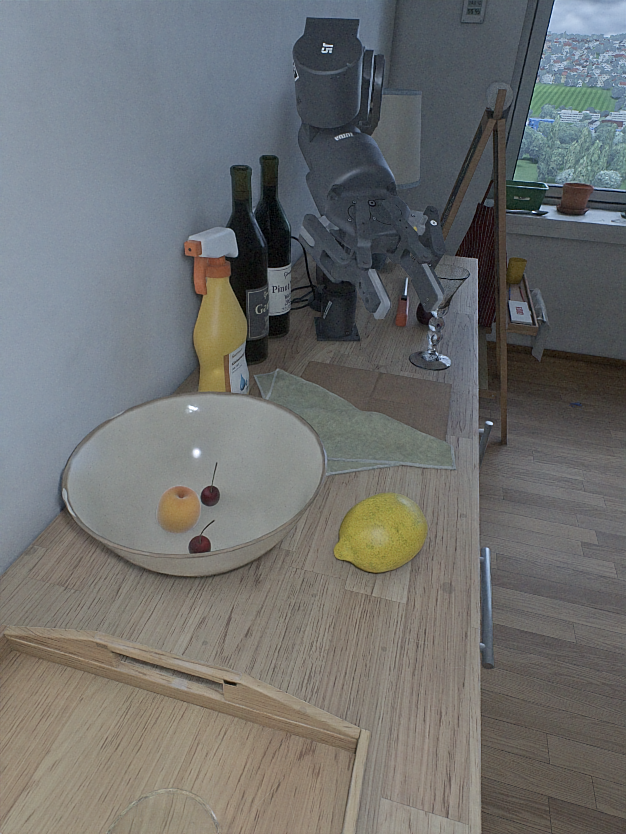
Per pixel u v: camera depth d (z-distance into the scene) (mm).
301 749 384
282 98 1053
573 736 1188
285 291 922
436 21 2166
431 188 2504
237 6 795
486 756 1147
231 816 348
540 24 2331
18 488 519
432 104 2323
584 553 1645
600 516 1786
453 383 855
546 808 1070
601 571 1588
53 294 520
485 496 1849
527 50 2409
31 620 471
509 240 2537
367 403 786
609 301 2567
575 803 1079
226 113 822
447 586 518
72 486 485
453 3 2122
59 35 470
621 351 2678
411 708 418
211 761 375
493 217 2279
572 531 1722
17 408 499
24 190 462
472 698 427
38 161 472
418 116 1111
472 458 691
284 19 990
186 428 614
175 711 403
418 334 1007
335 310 943
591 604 1487
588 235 2421
